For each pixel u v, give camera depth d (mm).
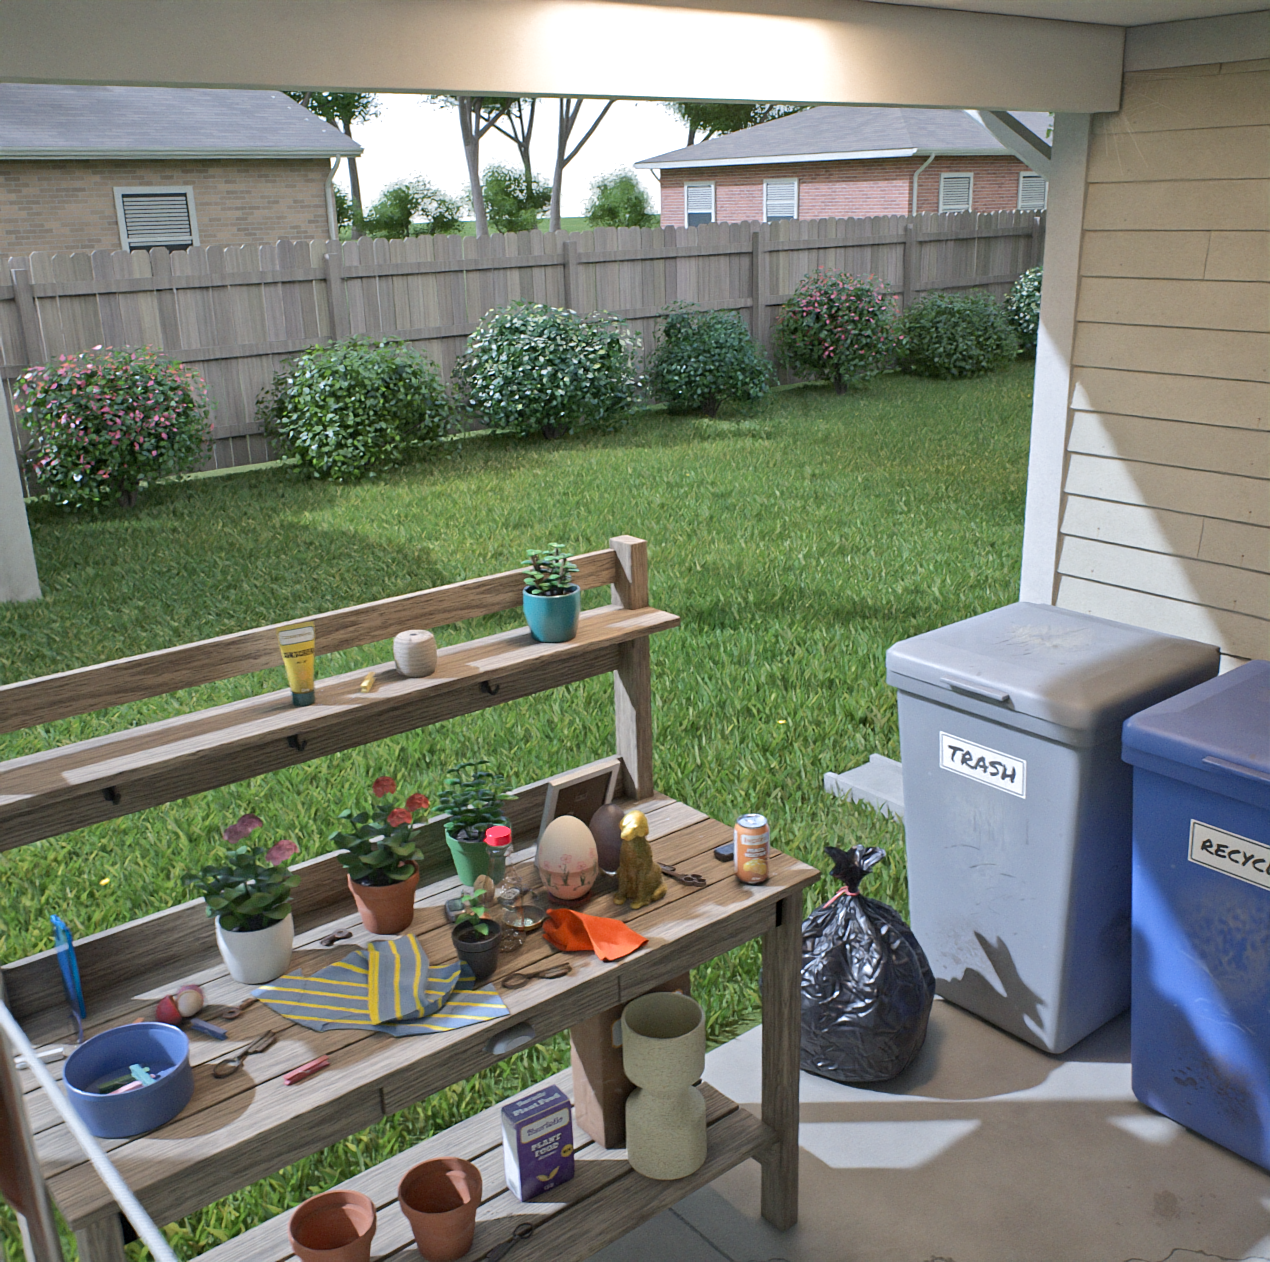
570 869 2388
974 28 2872
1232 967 2816
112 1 1790
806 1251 2750
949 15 2814
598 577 2693
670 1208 2877
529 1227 2495
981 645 3250
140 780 2178
